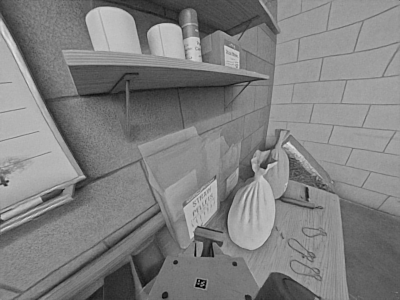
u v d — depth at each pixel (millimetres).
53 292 285
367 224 970
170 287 99
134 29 212
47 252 296
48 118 223
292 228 449
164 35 252
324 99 1156
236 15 444
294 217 489
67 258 336
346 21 808
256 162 369
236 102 865
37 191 234
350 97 987
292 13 1044
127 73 186
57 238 309
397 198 925
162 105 457
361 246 837
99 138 339
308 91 1238
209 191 456
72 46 248
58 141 243
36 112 210
